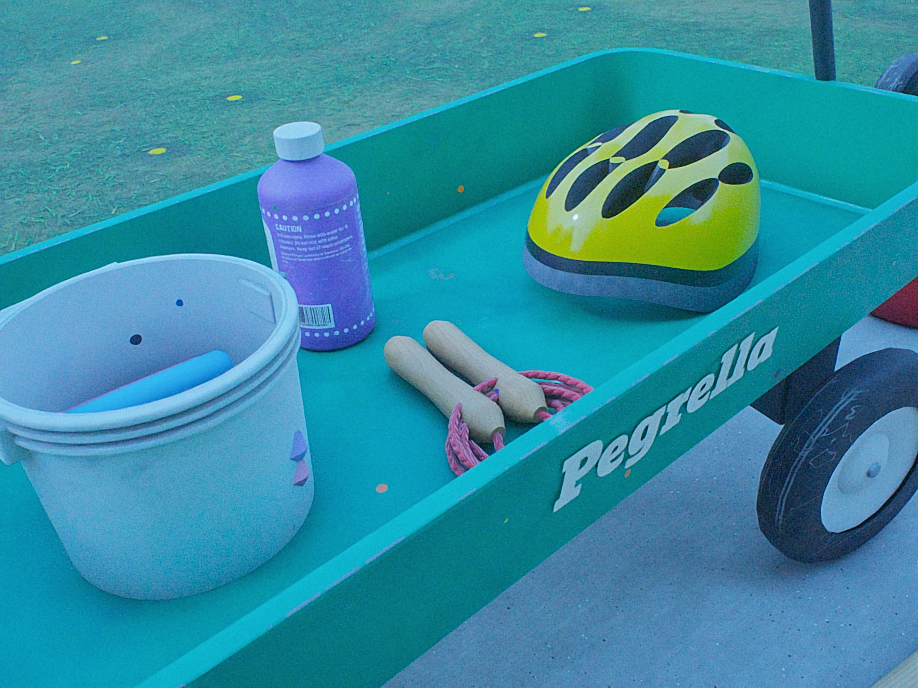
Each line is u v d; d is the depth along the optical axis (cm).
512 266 77.2
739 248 67.9
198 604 47.4
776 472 68.6
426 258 79.7
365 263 66.3
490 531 42.3
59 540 52.3
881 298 66.8
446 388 57.9
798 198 84.3
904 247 64.7
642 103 95.3
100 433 40.6
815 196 83.8
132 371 56.1
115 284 53.3
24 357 49.6
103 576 47.6
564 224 65.6
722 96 88.2
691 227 64.8
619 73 94.6
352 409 61.1
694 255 65.4
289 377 47.5
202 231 69.6
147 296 54.4
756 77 84.8
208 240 70.1
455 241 82.2
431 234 83.8
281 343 44.6
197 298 54.7
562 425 41.1
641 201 64.1
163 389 50.2
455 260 78.9
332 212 61.6
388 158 79.2
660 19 240.8
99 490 43.1
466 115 83.7
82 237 63.8
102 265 65.3
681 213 83.5
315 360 66.7
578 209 65.1
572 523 48.3
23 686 43.6
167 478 43.1
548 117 90.9
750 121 86.7
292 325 46.0
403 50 234.6
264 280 51.1
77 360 53.3
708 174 66.1
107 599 48.1
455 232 83.8
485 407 55.4
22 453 42.8
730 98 87.6
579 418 41.5
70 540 47.1
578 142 94.9
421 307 72.3
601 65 93.7
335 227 62.3
